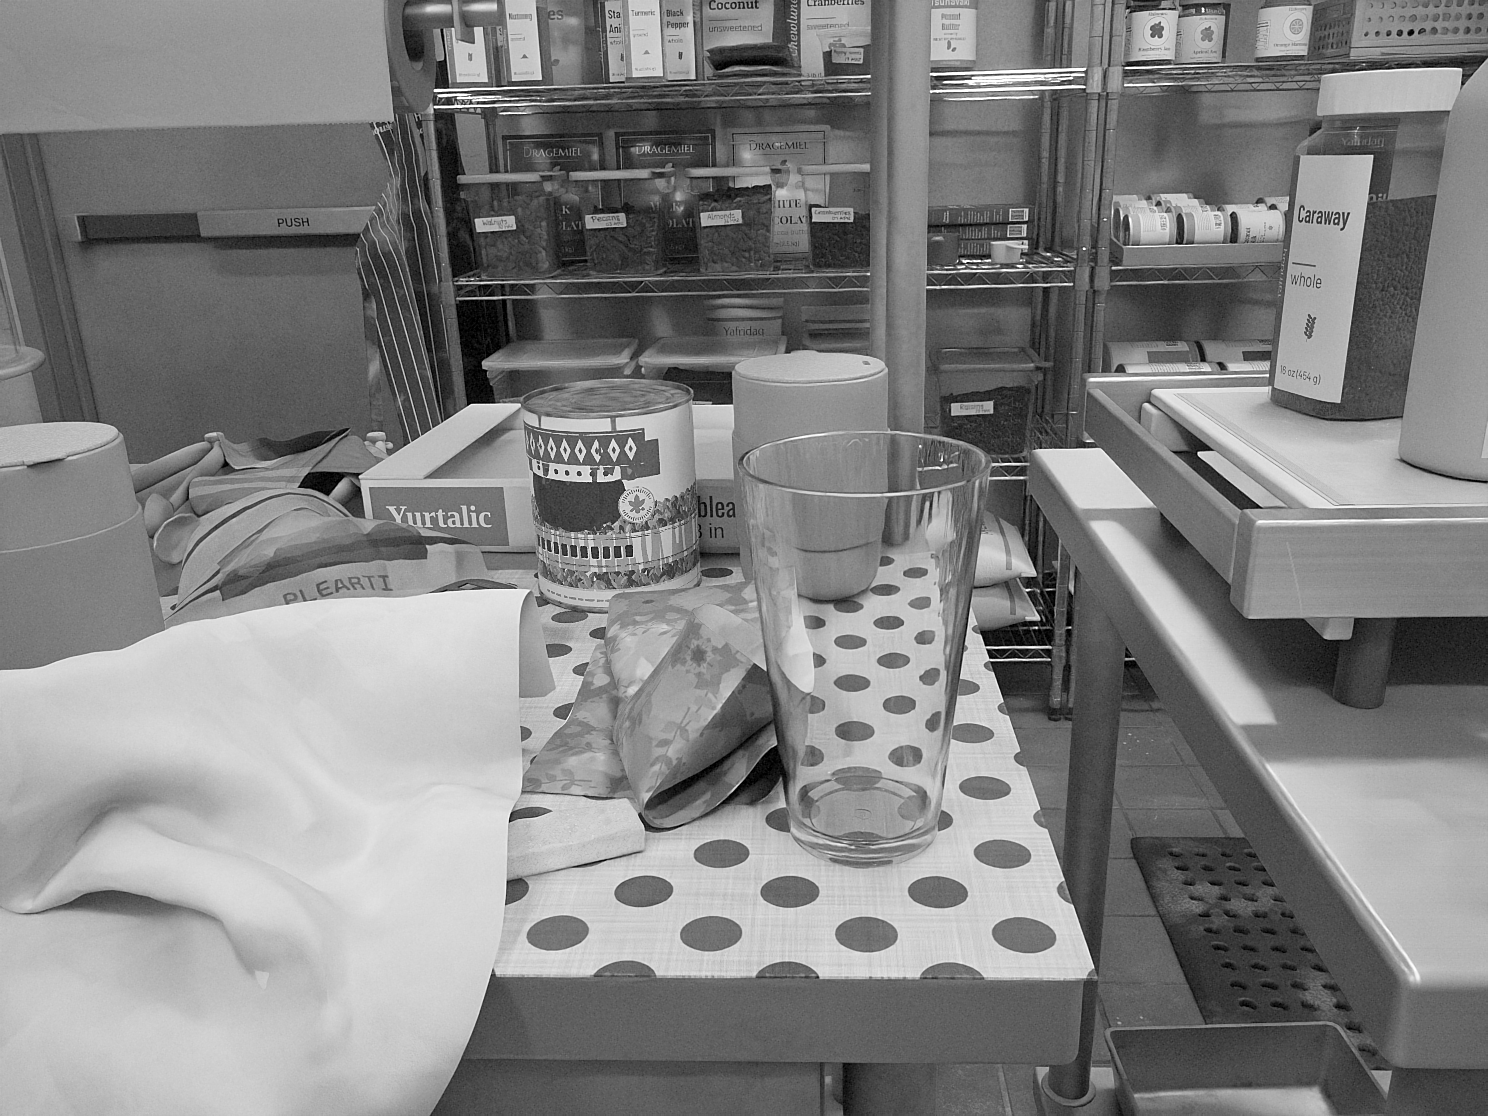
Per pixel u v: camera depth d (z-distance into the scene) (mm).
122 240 2854
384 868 436
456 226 2519
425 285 2290
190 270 2870
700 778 490
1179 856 1978
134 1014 379
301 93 690
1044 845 451
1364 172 657
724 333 2579
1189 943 1772
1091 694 1028
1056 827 2097
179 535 810
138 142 2776
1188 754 2332
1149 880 1929
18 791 385
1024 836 457
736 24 2385
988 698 571
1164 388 821
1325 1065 1174
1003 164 2607
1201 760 577
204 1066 367
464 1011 381
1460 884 423
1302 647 620
